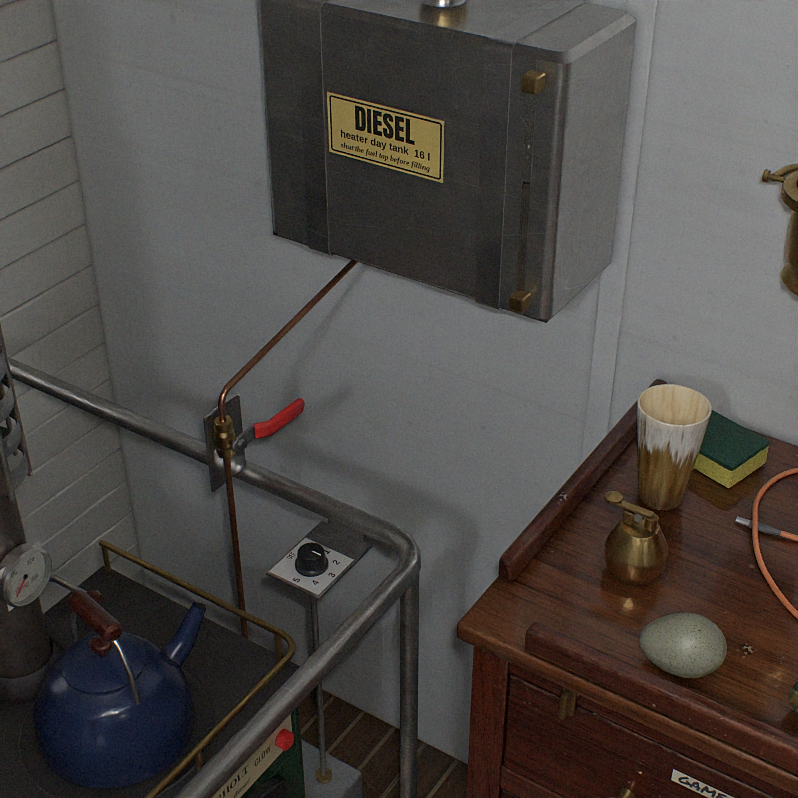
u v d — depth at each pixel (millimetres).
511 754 1293
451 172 1324
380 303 1714
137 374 2113
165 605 1495
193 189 1812
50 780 1286
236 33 1621
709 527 1328
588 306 1521
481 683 1263
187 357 2013
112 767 1256
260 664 1418
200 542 2257
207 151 1758
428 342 1700
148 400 2132
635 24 1293
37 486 2092
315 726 2201
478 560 1860
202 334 1963
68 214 1951
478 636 1205
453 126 1293
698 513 1346
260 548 2161
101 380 2144
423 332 1696
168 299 1968
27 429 2029
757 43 1246
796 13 1209
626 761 1196
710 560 1286
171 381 2069
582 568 1277
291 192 1468
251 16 1593
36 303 1955
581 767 1239
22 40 1765
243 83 1657
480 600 1239
